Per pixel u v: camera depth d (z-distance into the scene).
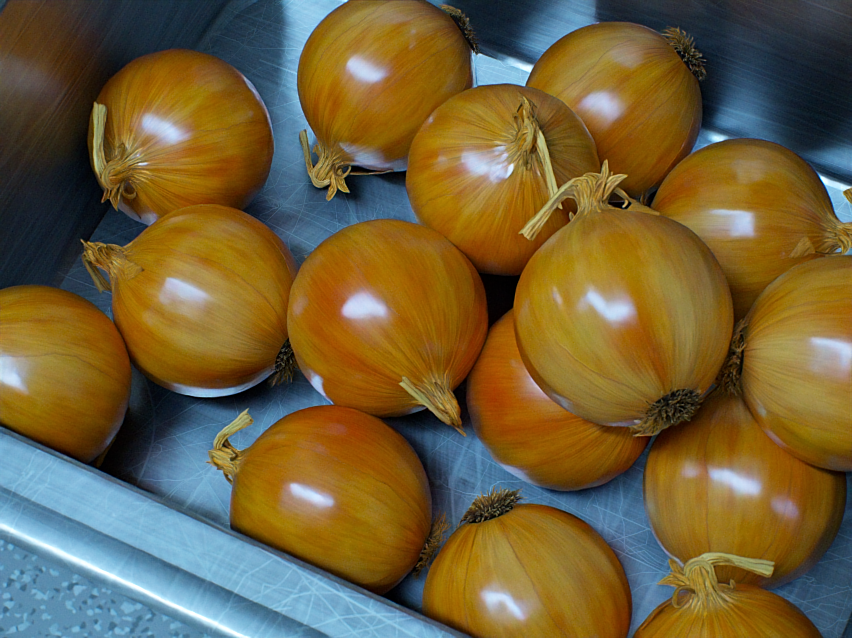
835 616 0.819
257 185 0.869
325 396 0.797
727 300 0.719
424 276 0.770
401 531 0.766
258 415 0.865
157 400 0.868
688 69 0.871
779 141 0.925
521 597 0.730
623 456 0.792
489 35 0.959
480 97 0.809
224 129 0.842
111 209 0.919
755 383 0.728
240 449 0.857
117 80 0.855
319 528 0.752
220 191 0.850
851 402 0.703
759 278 0.824
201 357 0.805
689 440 0.776
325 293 0.773
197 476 0.850
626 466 0.803
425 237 0.787
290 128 0.942
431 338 0.769
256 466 0.770
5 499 0.659
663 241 0.707
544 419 0.774
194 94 0.840
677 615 0.735
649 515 0.795
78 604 0.644
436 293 0.770
